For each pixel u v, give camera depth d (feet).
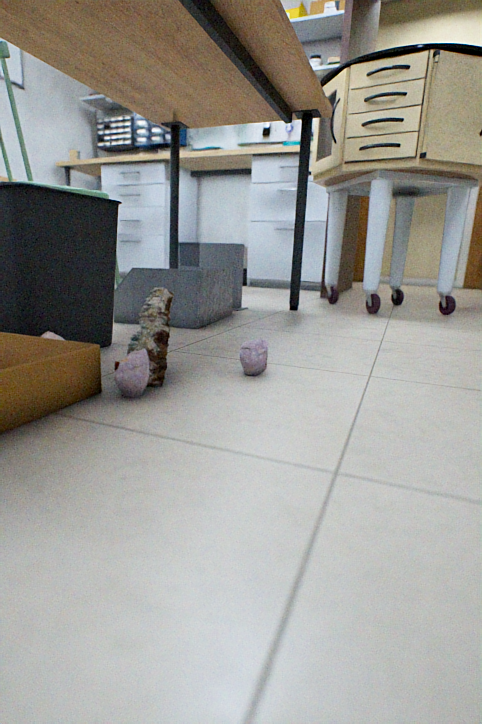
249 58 3.697
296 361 2.832
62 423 1.666
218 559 0.945
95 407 1.853
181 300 3.922
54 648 0.714
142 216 10.625
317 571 0.918
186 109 5.152
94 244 2.749
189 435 1.600
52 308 2.545
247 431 1.657
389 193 5.297
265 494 1.217
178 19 3.186
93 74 4.220
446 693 0.663
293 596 0.847
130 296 4.057
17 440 1.500
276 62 3.828
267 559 0.951
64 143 11.555
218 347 3.181
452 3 12.260
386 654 0.726
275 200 9.321
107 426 1.654
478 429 1.759
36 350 2.152
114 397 1.992
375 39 9.338
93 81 4.392
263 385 2.268
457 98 4.758
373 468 1.392
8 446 1.451
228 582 0.878
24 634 0.738
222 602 0.826
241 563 0.935
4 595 0.821
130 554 0.950
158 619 0.781
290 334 3.852
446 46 4.577
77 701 0.631
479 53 4.691
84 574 0.884
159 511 1.116
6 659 0.692
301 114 5.147
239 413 1.846
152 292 2.287
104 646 0.722
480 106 4.840
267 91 4.210
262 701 0.641
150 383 2.154
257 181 9.379
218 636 0.750
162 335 2.216
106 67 4.051
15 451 1.417
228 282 4.758
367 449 1.533
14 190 2.210
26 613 0.782
